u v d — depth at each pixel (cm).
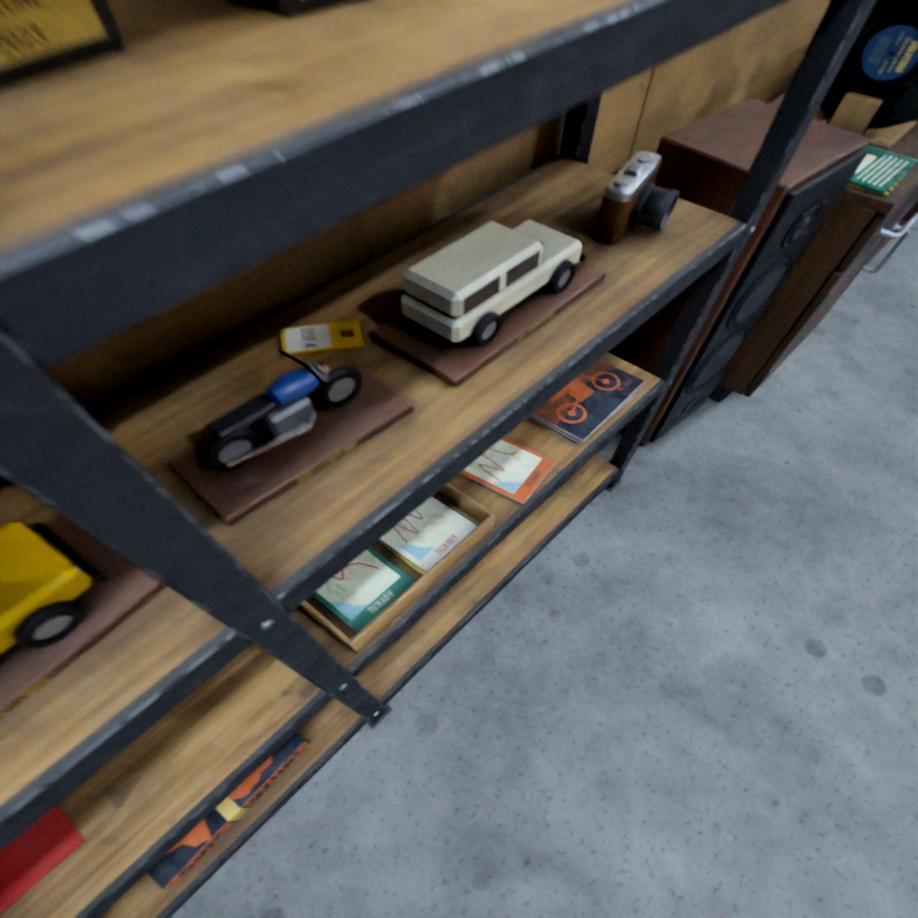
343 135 23.9
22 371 20.3
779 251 109.1
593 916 102.8
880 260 218.5
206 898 103.7
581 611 135.9
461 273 57.9
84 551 48.9
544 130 88.6
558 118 89.3
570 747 118.8
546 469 100.0
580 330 67.8
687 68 108.3
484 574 128.6
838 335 193.4
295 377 50.8
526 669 127.9
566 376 66.0
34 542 43.7
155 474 55.2
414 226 81.1
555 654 129.9
